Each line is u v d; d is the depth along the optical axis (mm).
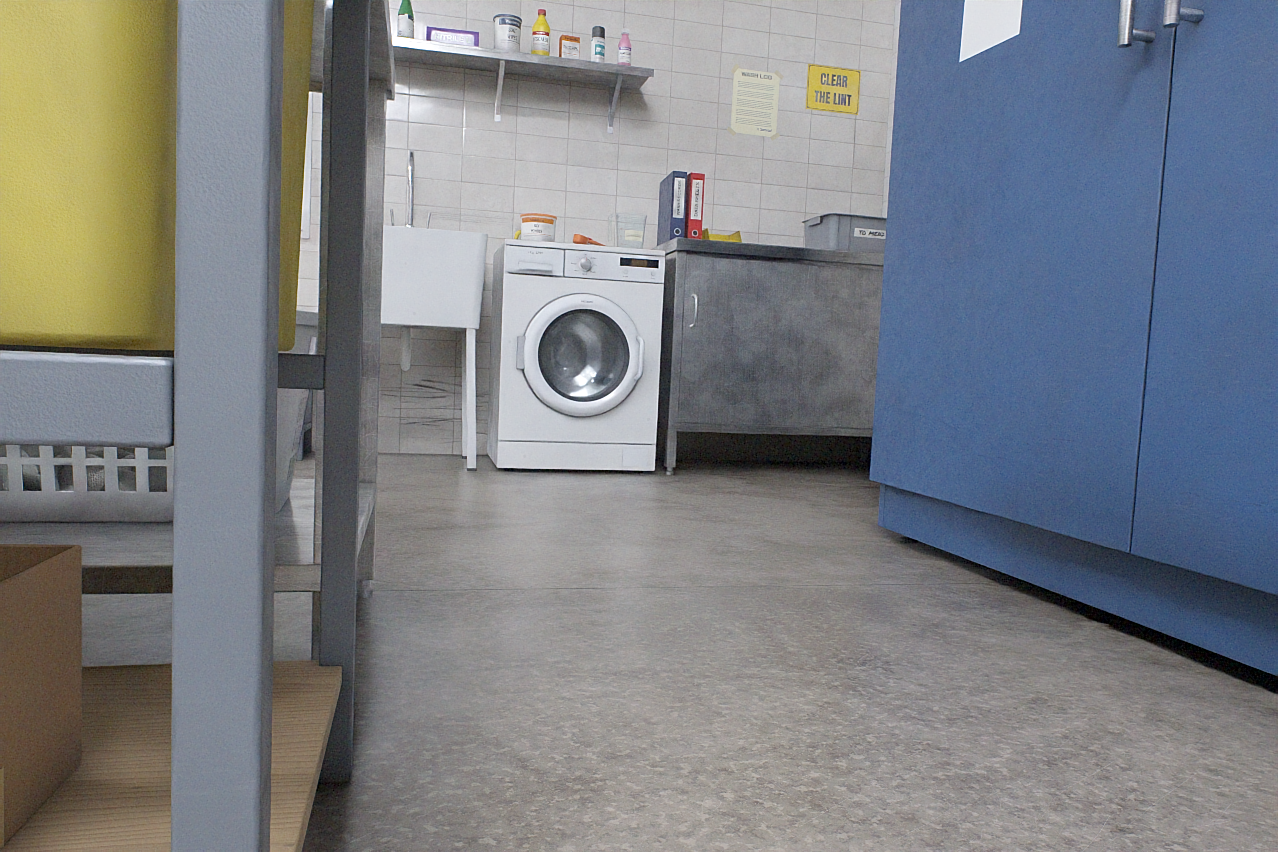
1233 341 1324
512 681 1207
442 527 2254
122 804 606
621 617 1534
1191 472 1390
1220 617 1372
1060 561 1716
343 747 899
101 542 1011
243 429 341
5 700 546
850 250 3787
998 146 1882
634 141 3975
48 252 361
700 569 1923
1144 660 1429
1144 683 1318
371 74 1489
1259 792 976
